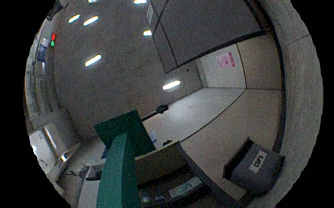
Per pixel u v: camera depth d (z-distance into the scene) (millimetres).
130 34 2308
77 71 1676
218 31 463
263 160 202
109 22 1877
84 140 1846
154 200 353
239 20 282
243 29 299
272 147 339
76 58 1571
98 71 2052
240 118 1012
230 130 915
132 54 2437
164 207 188
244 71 1680
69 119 1503
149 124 1973
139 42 2474
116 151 282
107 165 194
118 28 2089
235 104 1413
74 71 1609
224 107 1501
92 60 1867
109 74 2220
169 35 1049
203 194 294
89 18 1386
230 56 1875
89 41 1704
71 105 1633
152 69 2746
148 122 2104
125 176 172
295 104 163
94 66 1967
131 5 2038
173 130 1438
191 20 605
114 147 313
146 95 2745
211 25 479
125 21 2131
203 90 3167
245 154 319
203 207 219
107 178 134
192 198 254
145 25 2451
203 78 3314
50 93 833
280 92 829
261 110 872
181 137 1190
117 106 2405
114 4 1703
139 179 507
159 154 563
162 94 2944
